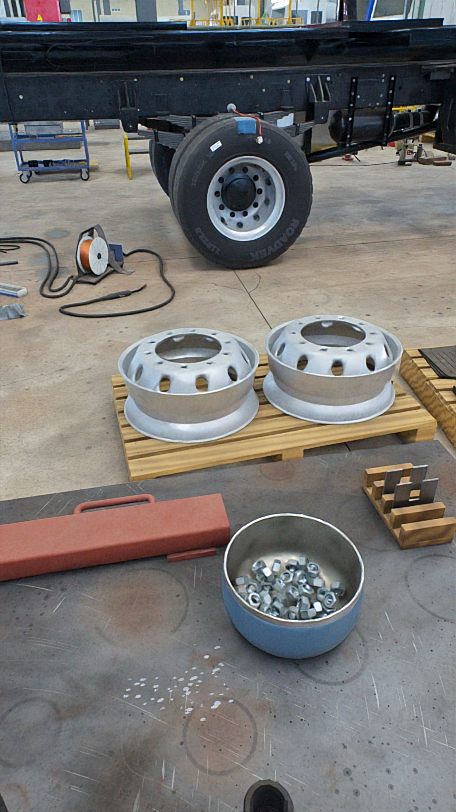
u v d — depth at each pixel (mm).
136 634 746
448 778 598
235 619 706
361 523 911
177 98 4376
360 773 602
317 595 772
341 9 4279
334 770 605
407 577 818
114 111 4340
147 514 864
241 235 4296
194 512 866
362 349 2277
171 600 791
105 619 767
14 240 5109
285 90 4491
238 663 709
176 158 4221
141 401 2222
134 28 3919
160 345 2539
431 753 618
